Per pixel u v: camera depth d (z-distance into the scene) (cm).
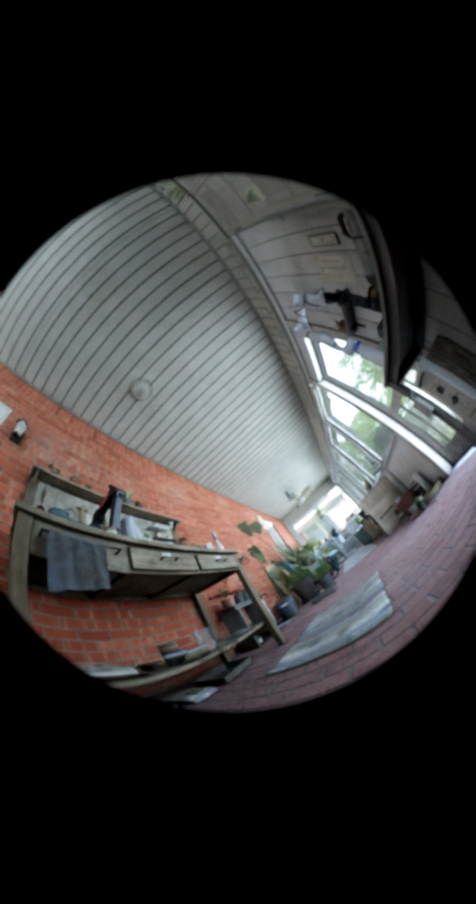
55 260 77.5
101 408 199.9
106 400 198.7
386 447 204.6
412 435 144.0
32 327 106.7
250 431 335.5
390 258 29.9
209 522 277.1
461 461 84.6
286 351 241.2
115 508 94.7
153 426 248.0
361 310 97.6
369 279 47.3
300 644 65.2
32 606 37.6
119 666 32.1
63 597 58.6
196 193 46.1
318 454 513.2
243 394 282.8
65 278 97.8
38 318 105.7
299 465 495.3
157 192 70.3
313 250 81.7
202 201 52.5
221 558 117.9
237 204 47.0
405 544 96.8
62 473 124.0
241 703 23.7
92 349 158.1
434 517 78.1
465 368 38.4
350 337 128.2
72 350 146.9
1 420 85.2
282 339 222.3
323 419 316.5
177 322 184.8
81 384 172.3
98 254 100.1
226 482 392.3
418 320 60.8
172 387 228.8
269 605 201.0
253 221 55.5
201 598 137.0
